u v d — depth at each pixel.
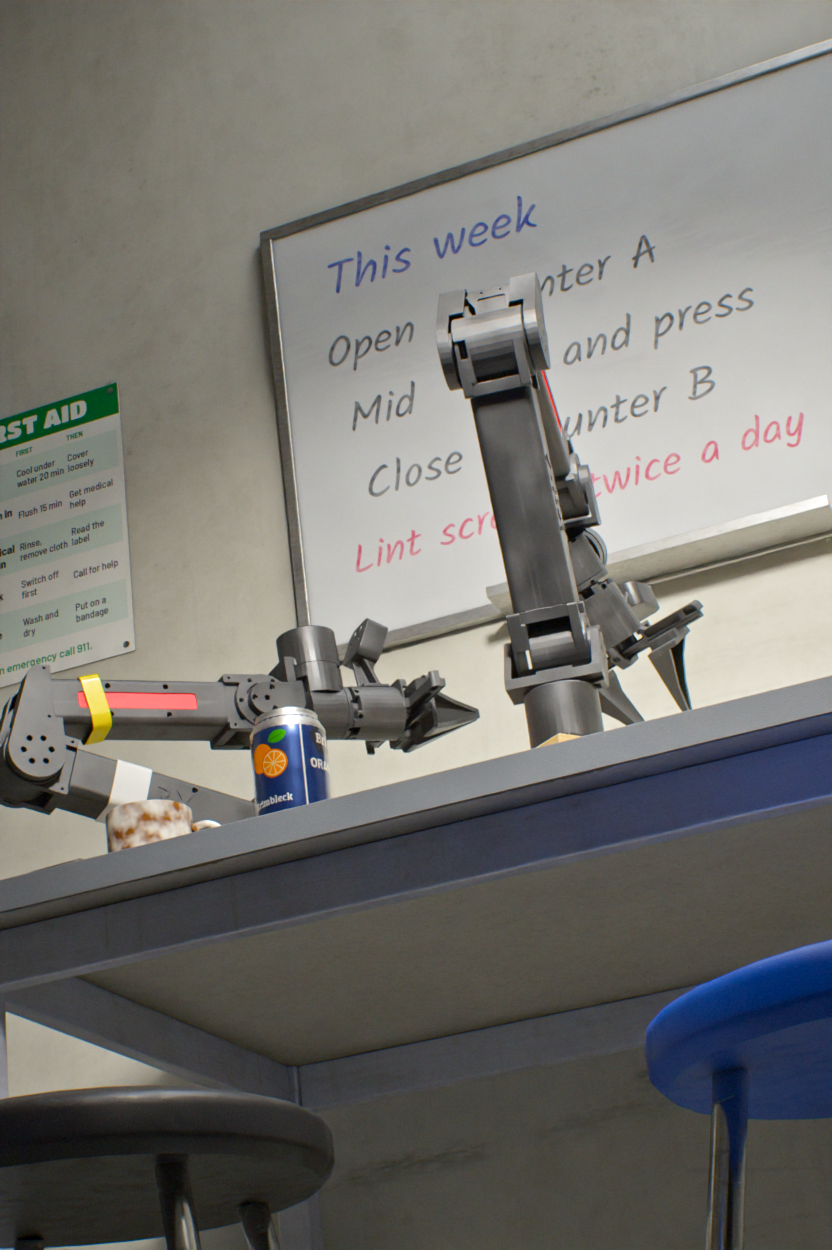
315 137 3.003
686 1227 2.298
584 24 2.892
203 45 3.142
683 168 2.739
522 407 1.839
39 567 2.928
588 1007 2.344
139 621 2.837
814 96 2.702
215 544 2.833
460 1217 2.396
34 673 2.141
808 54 2.721
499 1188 2.391
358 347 2.837
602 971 2.225
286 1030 2.309
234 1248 2.486
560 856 1.730
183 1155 1.414
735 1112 1.335
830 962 1.252
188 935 1.835
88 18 3.250
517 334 1.833
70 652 2.860
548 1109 2.400
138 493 2.910
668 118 2.774
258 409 2.881
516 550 1.844
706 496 2.570
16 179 3.194
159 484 2.901
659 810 1.711
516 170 2.838
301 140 3.011
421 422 2.760
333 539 2.751
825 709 1.648
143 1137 1.394
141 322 3.009
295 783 1.887
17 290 3.118
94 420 2.979
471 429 2.728
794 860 1.958
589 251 2.751
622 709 2.092
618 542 2.594
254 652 2.752
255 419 2.877
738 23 2.797
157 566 2.856
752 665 2.487
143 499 2.903
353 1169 2.464
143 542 2.879
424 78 2.965
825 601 2.480
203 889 1.844
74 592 2.891
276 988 2.162
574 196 2.789
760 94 2.733
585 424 2.667
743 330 2.627
